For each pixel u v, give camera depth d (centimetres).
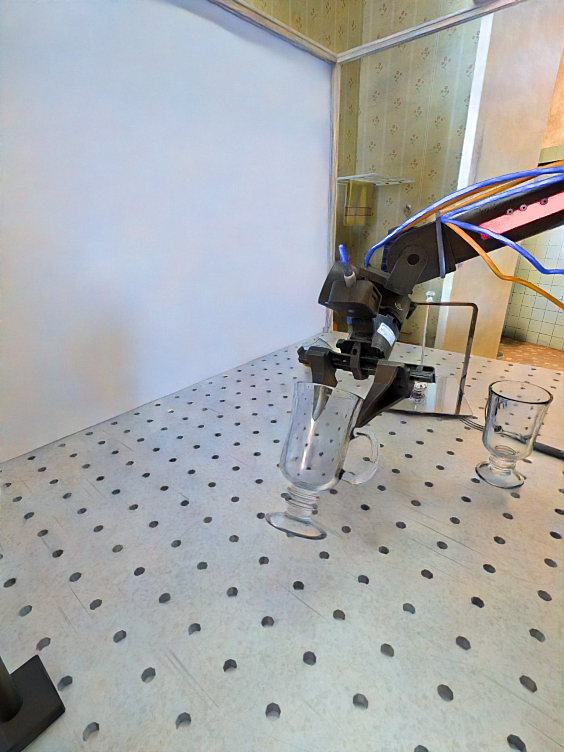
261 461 61.2
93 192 64.6
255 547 44.9
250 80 84.3
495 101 141.3
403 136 218.7
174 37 69.1
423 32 87.8
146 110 68.2
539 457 59.7
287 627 35.9
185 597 39.1
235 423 73.5
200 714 29.7
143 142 69.1
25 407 64.1
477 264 170.4
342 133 223.6
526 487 53.2
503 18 129.5
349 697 30.4
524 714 29.0
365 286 37.7
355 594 38.8
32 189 57.8
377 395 39.3
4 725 28.5
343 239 251.3
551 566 42.2
